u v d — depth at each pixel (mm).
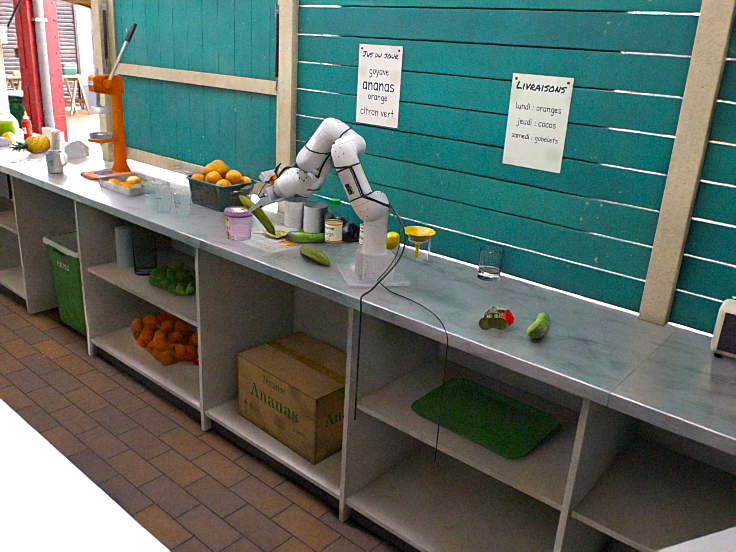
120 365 3409
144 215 2823
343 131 2094
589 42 1955
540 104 2097
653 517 1779
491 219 2313
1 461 1229
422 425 2154
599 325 1949
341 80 2620
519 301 2100
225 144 3237
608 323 1967
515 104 2153
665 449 2092
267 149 3043
